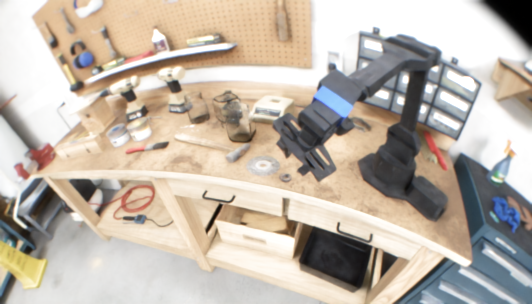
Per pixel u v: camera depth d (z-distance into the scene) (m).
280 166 0.628
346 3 0.275
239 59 0.651
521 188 0.436
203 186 0.784
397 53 0.184
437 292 0.849
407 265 0.689
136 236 1.519
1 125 0.994
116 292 1.639
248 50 0.598
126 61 0.671
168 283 1.592
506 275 0.501
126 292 1.623
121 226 1.583
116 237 1.831
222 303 1.484
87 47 0.604
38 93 0.934
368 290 1.235
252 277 1.398
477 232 0.480
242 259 1.330
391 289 0.861
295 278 1.245
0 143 1.069
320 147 0.376
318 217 0.702
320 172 0.389
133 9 0.413
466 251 0.453
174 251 1.507
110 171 0.791
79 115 0.846
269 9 0.390
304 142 0.348
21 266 1.634
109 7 0.377
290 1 0.335
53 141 1.523
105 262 1.758
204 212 1.493
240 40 0.558
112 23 0.477
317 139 0.330
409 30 0.258
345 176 0.586
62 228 2.050
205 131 0.757
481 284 0.599
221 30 0.524
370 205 0.541
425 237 0.490
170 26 0.521
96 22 0.452
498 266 0.505
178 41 0.600
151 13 0.446
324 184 0.583
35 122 1.269
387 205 0.534
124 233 1.551
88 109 0.818
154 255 1.693
